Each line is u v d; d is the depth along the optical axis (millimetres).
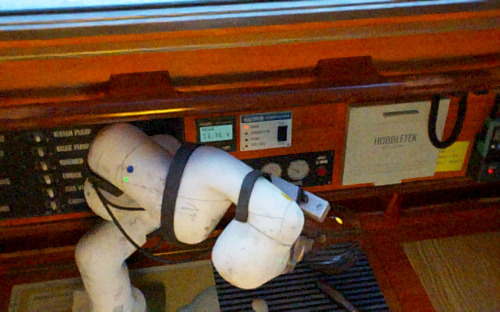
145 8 553
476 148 1198
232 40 602
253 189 635
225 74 689
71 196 1089
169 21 558
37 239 1317
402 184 1213
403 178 1175
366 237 1335
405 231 1352
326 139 1124
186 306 1172
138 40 591
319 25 613
